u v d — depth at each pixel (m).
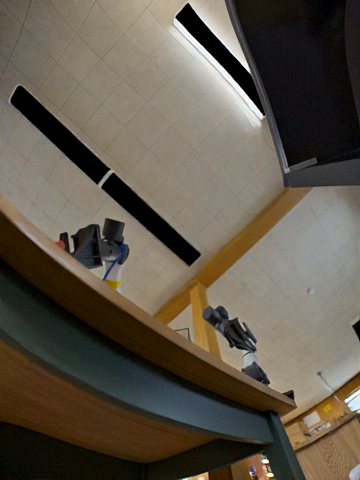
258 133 1.554
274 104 0.377
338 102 0.382
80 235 0.384
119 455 0.506
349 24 0.383
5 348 0.271
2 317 0.164
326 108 0.387
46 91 1.175
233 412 0.361
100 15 1.034
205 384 0.358
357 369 3.492
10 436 0.363
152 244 1.827
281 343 2.630
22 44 1.036
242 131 1.535
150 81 1.290
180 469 0.466
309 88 0.366
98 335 0.268
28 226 0.218
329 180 0.362
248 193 1.754
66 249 0.374
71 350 0.214
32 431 0.399
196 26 1.095
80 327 0.252
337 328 2.717
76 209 1.603
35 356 0.171
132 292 1.999
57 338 0.209
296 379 3.125
